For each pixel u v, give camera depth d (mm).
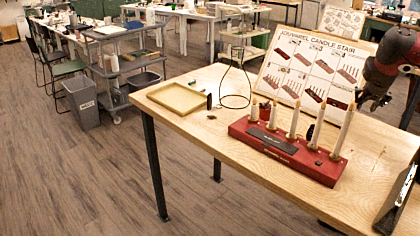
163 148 2120
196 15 3755
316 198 587
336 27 2287
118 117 2403
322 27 2377
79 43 2452
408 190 499
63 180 1710
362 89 722
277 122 903
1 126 2296
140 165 1922
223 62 4048
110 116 2555
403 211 520
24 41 6005
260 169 689
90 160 1938
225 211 1555
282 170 683
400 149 742
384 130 849
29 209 1428
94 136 2234
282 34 1071
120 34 2084
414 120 2519
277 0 5399
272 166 699
